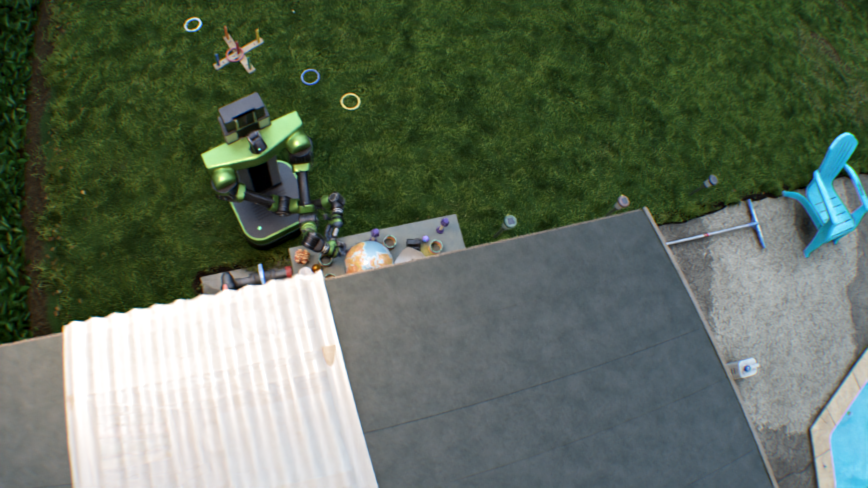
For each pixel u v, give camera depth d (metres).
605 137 4.517
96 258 3.546
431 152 4.209
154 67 4.039
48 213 3.580
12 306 3.072
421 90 4.318
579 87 4.592
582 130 4.497
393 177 4.098
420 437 1.511
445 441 1.510
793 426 4.037
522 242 1.885
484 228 4.088
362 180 4.059
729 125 4.832
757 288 4.356
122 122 3.854
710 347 1.726
